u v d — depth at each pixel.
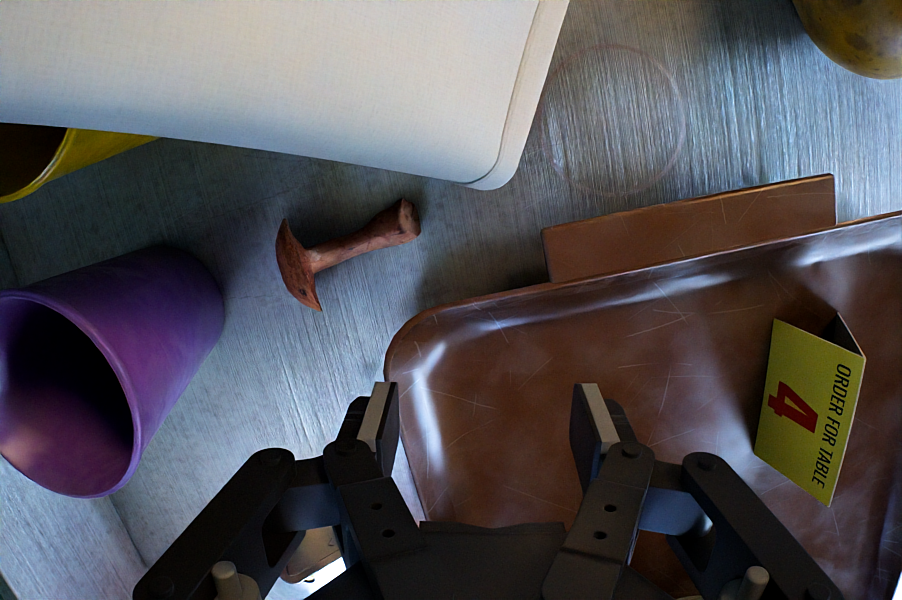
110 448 0.197
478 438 0.257
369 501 0.117
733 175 0.213
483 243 0.231
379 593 0.092
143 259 0.212
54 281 0.167
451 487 0.261
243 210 0.234
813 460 0.211
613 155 0.215
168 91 0.102
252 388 0.263
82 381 0.219
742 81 0.200
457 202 0.227
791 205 0.192
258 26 0.110
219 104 0.111
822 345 0.201
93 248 0.246
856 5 0.141
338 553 0.256
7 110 0.085
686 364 0.237
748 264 0.216
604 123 0.212
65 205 0.240
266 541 0.138
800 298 0.223
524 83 0.174
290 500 0.138
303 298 0.213
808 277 0.220
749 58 0.197
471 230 0.230
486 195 0.225
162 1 0.095
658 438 0.251
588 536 0.104
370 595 0.100
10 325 0.180
